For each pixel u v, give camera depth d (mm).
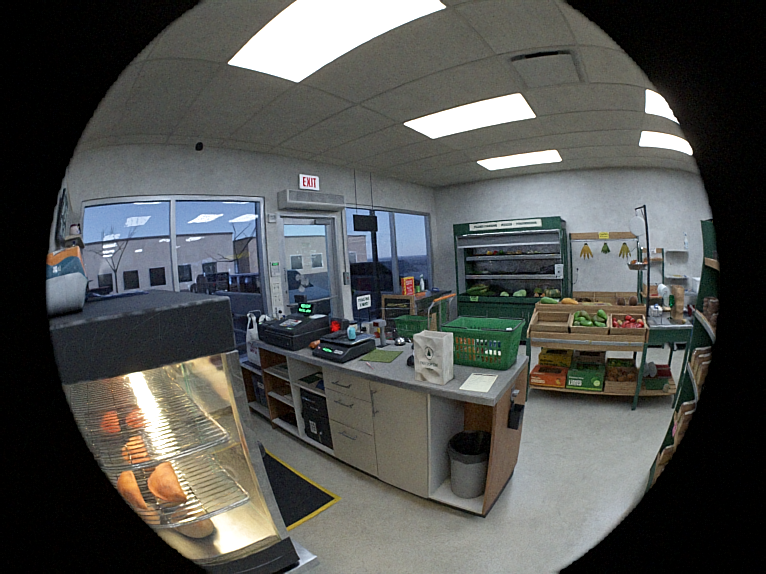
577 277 4635
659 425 1688
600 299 4388
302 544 1308
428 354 1540
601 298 4375
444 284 6283
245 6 926
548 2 835
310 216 3853
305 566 475
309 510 1623
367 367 1836
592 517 1108
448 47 1550
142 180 2223
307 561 484
